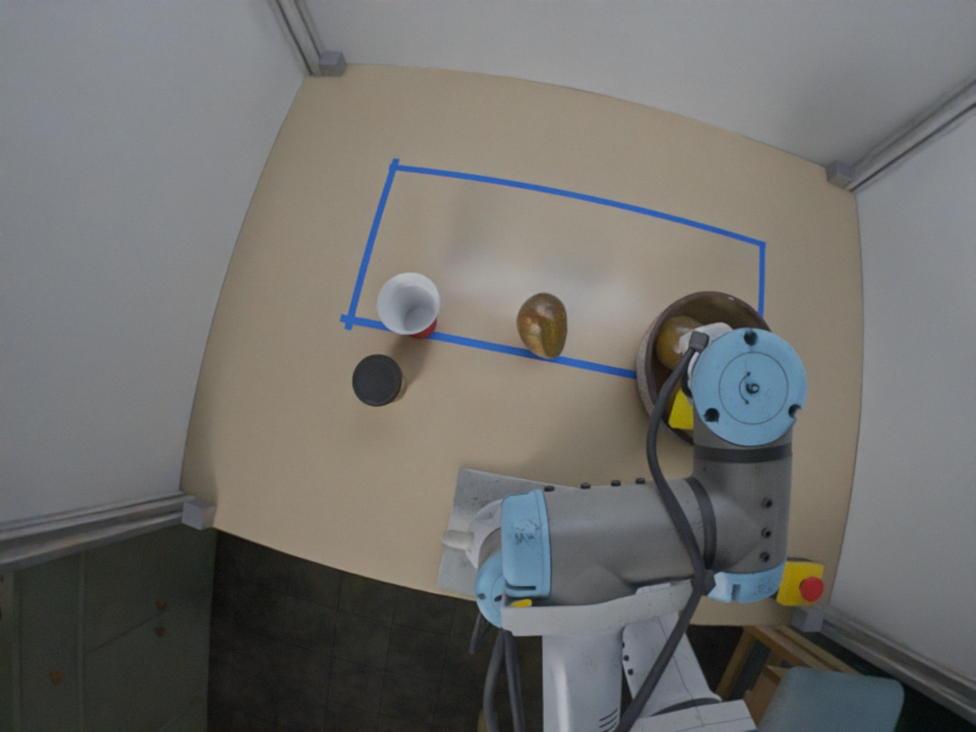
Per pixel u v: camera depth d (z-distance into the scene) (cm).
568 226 67.5
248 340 64.7
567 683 21.2
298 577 136.3
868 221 65.9
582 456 62.6
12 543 28.0
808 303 66.2
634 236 67.4
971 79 38.2
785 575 55.8
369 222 67.5
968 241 43.4
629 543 21.1
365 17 60.6
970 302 42.8
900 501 50.1
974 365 41.3
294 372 64.1
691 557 20.5
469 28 61.2
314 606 134.8
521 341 64.9
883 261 61.5
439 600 135.9
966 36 34.1
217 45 47.2
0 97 22.9
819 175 70.1
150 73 38.3
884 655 41.8
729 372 20.7
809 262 67.3
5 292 28.2
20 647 53.7
